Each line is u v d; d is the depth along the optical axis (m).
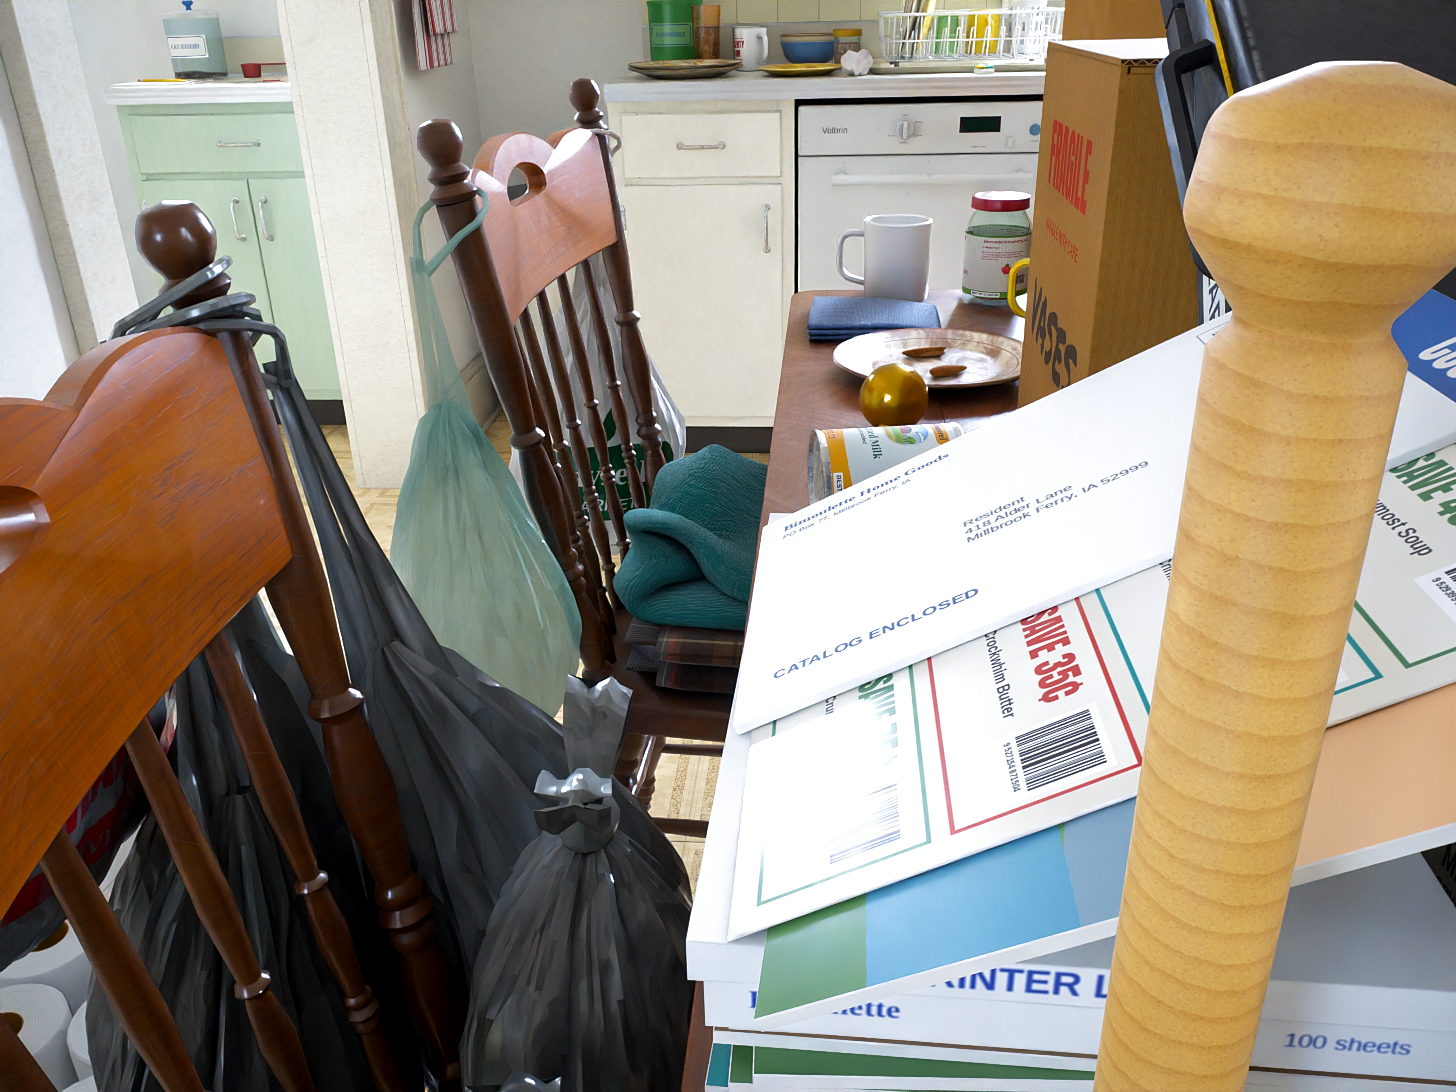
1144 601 0.346
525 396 1.017
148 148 2.993
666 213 2.749
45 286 1.479
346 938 0.619
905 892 0.295
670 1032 0.558
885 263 1.415
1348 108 0.118
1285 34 0.526
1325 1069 0.311
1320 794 0.254
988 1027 0.318
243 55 3.248
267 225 3.051
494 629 1.023
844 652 0.402
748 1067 0.341
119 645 0.473
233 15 3.225
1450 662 0.265
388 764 0.702
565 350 1.454
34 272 1.458
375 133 2.555
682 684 1.166
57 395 0.478
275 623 2.294
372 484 2.913
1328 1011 0.298
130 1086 0.617
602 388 1.457
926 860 0.298
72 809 0.428
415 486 1.037
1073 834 0.282
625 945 0.547
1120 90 0.698
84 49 3.296
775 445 1.005
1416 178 0.117
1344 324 0.129
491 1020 0.558
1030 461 0.459
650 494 1.486
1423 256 0.120
